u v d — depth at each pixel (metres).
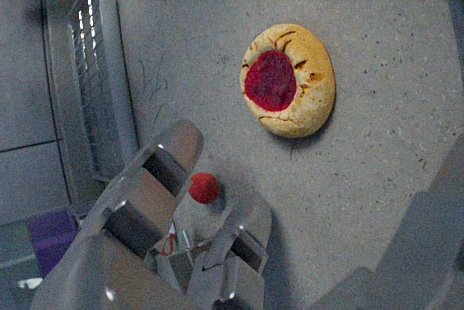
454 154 0.059
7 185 0.424
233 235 0.156
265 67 0.162
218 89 0.219
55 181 0.469
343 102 0.146
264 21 0.173
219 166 0.236
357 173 0.147
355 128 0.144
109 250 0.082
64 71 0.455
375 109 0.133
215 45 0.212
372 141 0.138
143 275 0.084
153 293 0.081
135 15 0.300
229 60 0.204
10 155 0.427
